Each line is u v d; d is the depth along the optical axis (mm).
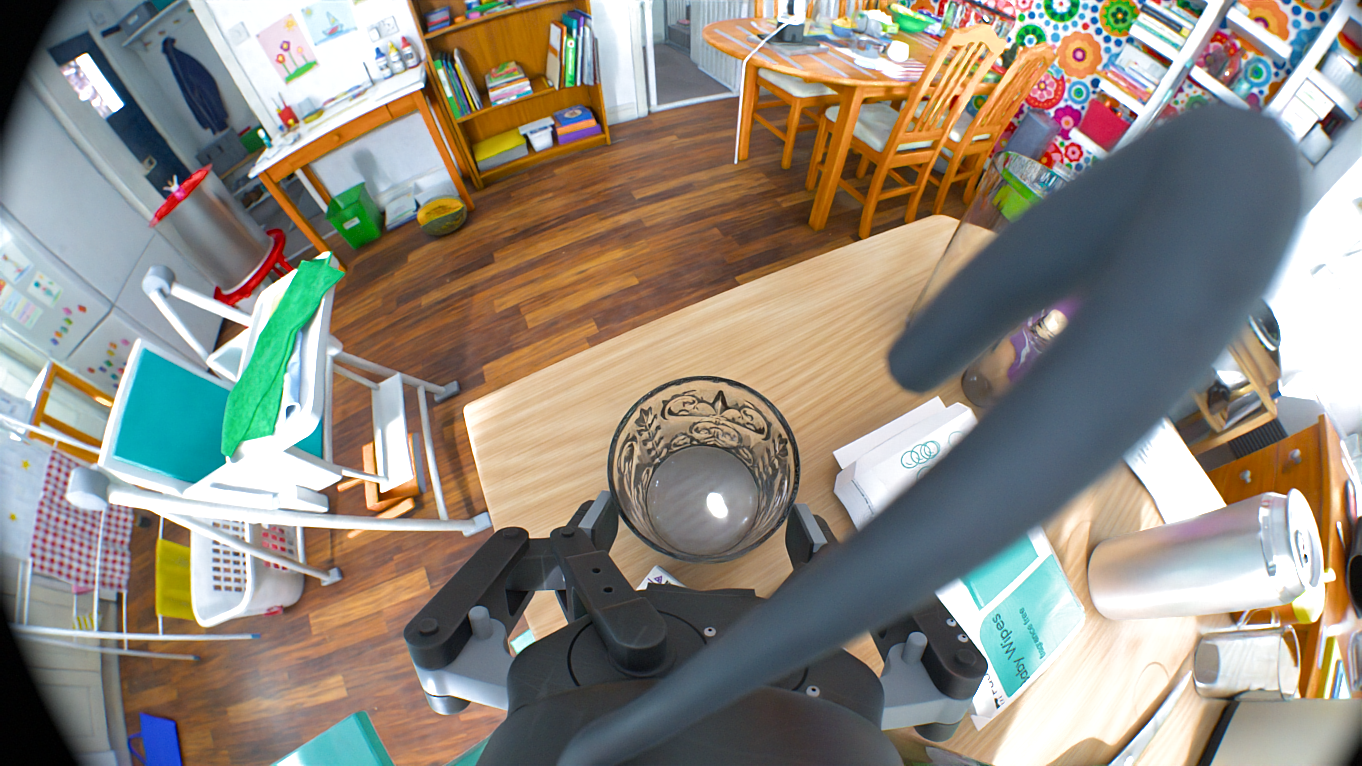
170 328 935
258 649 669
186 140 1239
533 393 269
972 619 156
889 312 319
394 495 1028
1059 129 1497
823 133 1568
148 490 815
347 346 1311
